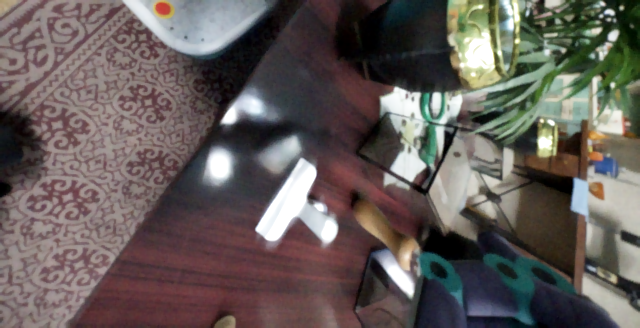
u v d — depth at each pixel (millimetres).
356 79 186
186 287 110
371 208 169
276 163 142
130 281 96
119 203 511
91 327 88
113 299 92
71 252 458
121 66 515
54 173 444
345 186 181
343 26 177
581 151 981
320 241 166
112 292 92
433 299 55
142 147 540
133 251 97
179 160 591
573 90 150
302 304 156
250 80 132
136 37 532
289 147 148
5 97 403
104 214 493
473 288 57
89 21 478
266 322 138
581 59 136
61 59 451
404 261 126
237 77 687
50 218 439
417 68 99
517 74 164
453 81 92
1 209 399
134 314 97
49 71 440
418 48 93
